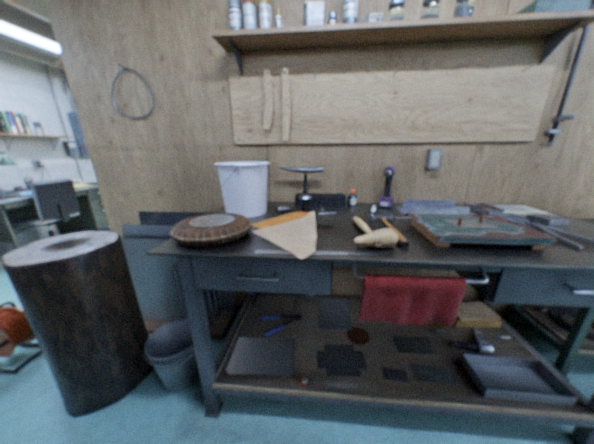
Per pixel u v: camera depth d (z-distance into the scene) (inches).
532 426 40.07
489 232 30.65
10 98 109.53
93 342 40.05
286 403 44.03
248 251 29.69
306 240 32.01
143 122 55.34
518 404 36.36
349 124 50.76
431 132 49.81
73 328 38.00
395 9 40.38
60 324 37.03
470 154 51.20
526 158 50.46
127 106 54.51
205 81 51.33
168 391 46.41
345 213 47.01
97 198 126.85
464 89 46.83
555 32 41.43
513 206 51.51
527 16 36.97
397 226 38.84
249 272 31.92
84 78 53.39
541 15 36.78
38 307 35.27
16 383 48.26
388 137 50.88
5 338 49.52
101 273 39.58
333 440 38.37
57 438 38.94
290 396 38.87
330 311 57.25
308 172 52.07
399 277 27.90
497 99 46.86
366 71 47.35
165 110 54.03
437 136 49.95
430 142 51.16
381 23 38.92
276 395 39.10
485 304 59.32
